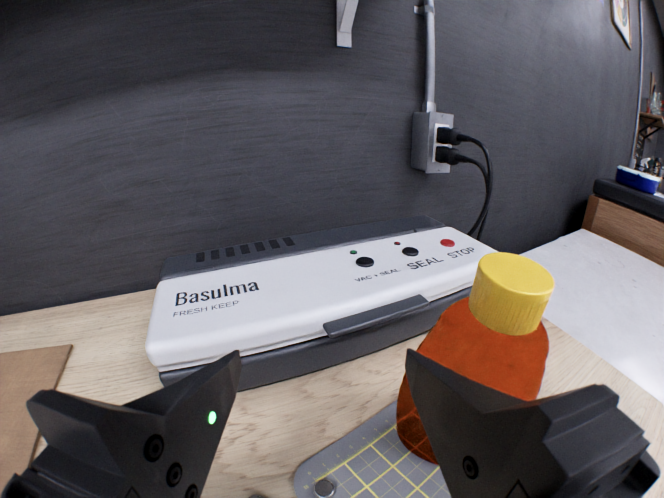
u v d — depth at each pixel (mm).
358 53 373
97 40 223
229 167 375
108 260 346
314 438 191
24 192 248
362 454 174
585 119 724
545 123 619
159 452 53
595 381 195
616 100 829
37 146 238
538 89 558
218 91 326
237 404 217
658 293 375
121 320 306
